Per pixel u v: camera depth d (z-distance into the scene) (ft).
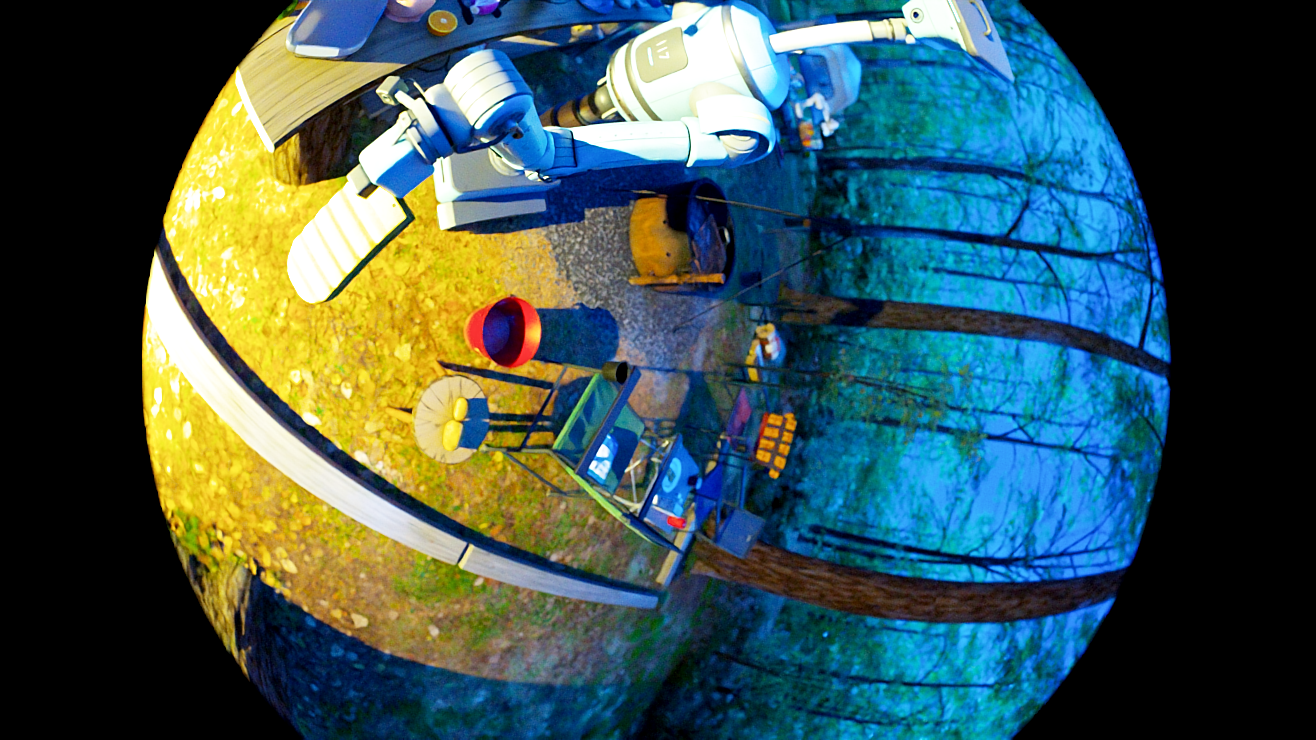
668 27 1.667
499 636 4.778
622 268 7.018
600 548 7.308
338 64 0.738
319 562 2.315
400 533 3.239
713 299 10.912
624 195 6.737
